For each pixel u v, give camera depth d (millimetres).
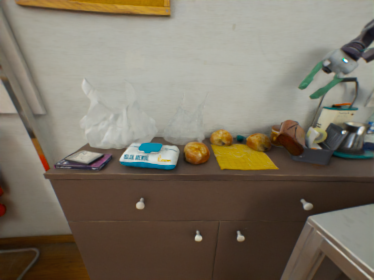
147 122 637
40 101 707
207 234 636
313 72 552
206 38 621
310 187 539
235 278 773
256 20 600
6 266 997
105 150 647
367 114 761
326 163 566
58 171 508
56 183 518
